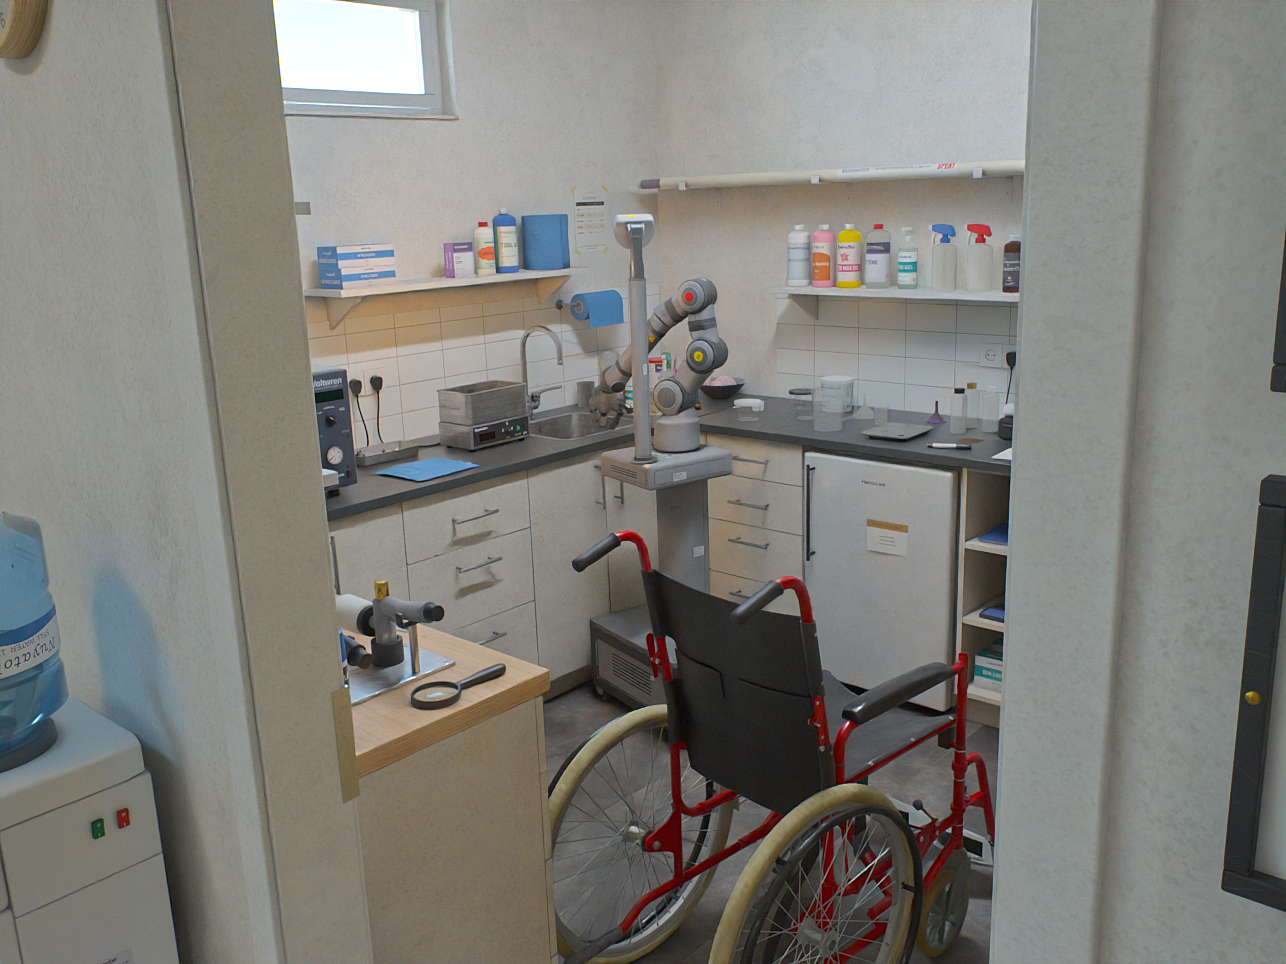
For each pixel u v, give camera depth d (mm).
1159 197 617
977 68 3830
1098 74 612
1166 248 620
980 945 2633
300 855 1540
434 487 3401
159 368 1457
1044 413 670
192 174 1304
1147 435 647
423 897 1869
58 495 1777
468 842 1928
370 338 3874
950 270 4040
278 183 1385
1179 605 654
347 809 1588
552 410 4523
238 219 1353
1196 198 605
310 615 1501
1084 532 668
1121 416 640
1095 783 695
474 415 3773
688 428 3640
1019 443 684
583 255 4585
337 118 3679
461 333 4163
